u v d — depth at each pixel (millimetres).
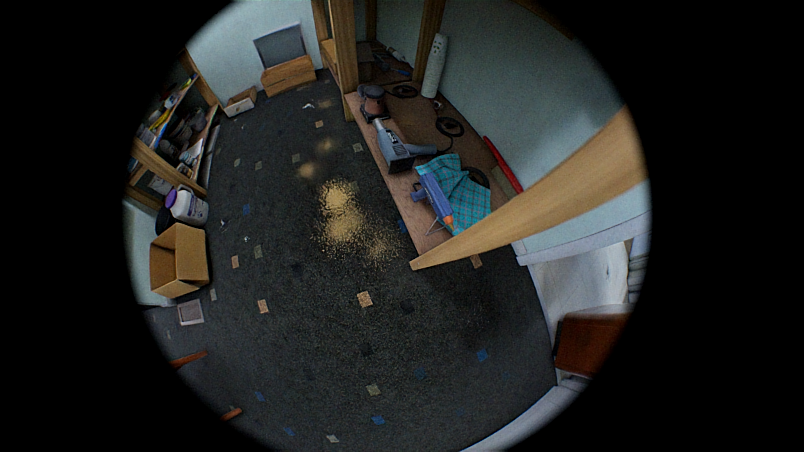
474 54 490
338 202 777
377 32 1027
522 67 354
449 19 461
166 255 532
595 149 53
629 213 193
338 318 614
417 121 705
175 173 506
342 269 682
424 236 536
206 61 592
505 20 280
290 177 815
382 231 742
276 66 967
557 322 593
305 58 1025
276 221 735
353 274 677
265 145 888
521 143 518
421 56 678
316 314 613
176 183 544
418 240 531
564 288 658
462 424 423
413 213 560
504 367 533
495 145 648
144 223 431
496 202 588
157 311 455
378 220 757
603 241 285
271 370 499
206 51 524
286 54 954
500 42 360
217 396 361
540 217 111
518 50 325
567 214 86
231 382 428
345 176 824
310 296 637
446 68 676
